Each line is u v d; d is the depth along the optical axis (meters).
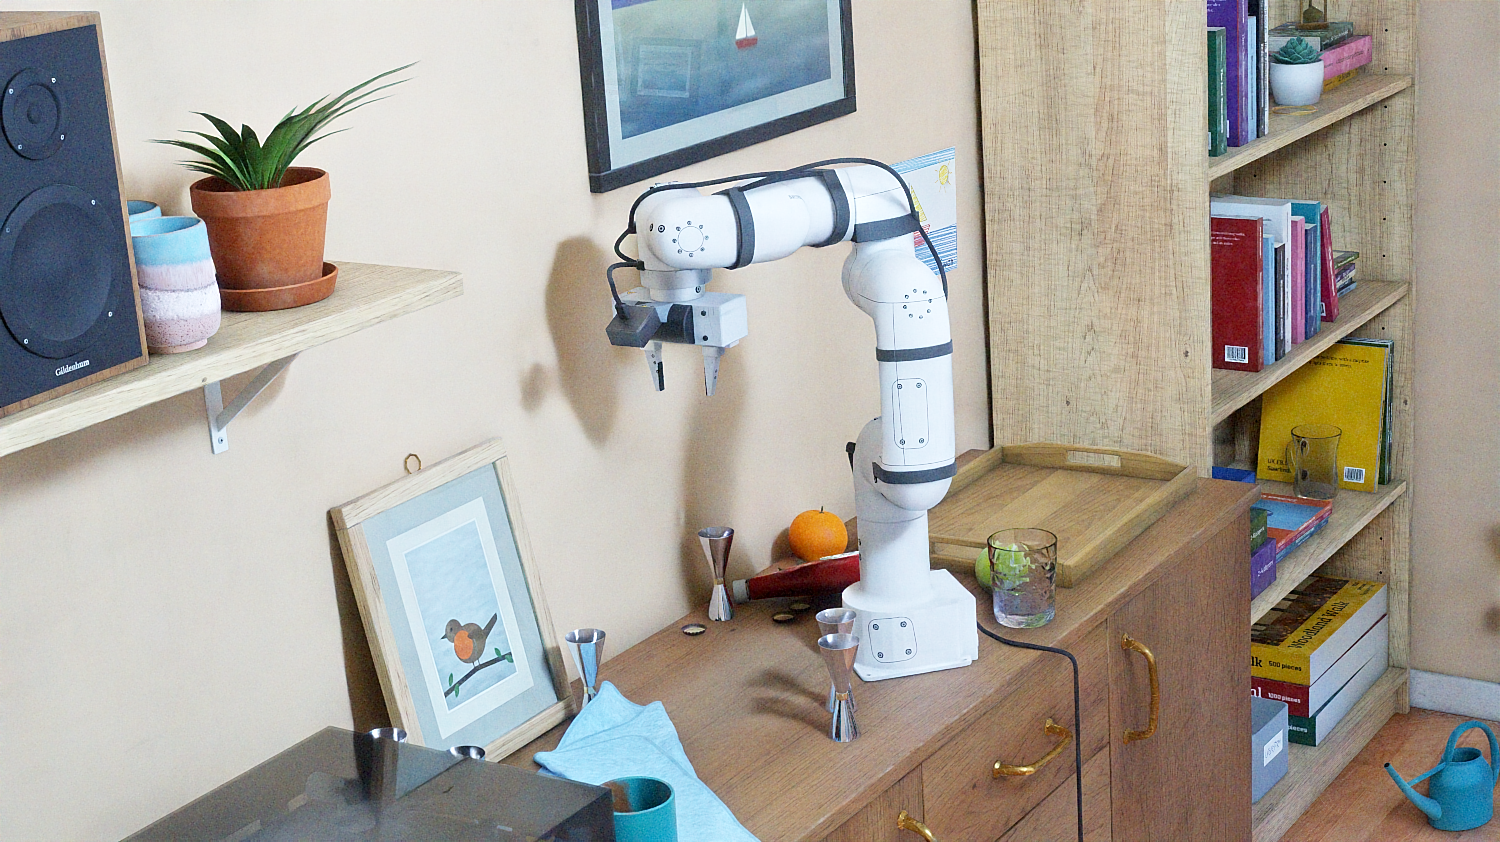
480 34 2.495
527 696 2.561
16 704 2.072
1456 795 3.789
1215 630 3.177
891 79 3.212
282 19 2.254
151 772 2.213
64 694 2.116
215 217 2.015
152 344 1.904
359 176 2.364
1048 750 2.778
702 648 2.786
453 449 2.528
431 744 2.433
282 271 2.037
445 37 2.450
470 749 2.292
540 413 2.647
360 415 2.401
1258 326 3.538
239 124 2.221
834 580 2.864
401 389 2.449
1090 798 2.892
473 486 2.528
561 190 2.637
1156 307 3.327
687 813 2.346
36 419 1.756
